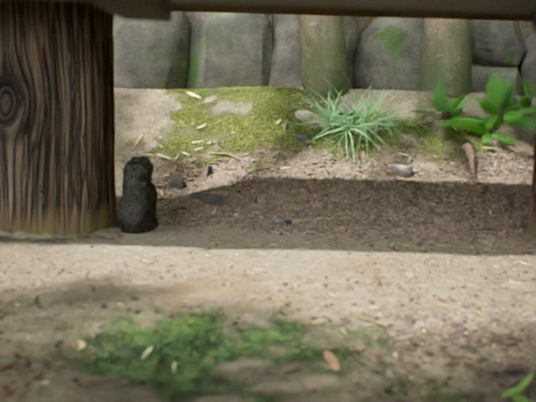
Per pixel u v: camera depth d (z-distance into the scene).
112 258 1.630
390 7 0.713
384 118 2.555
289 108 2.684
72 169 1.820
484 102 2.587
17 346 1.034
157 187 2.423
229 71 2.936
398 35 2.923
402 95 2.773
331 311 1.262
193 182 2.413
